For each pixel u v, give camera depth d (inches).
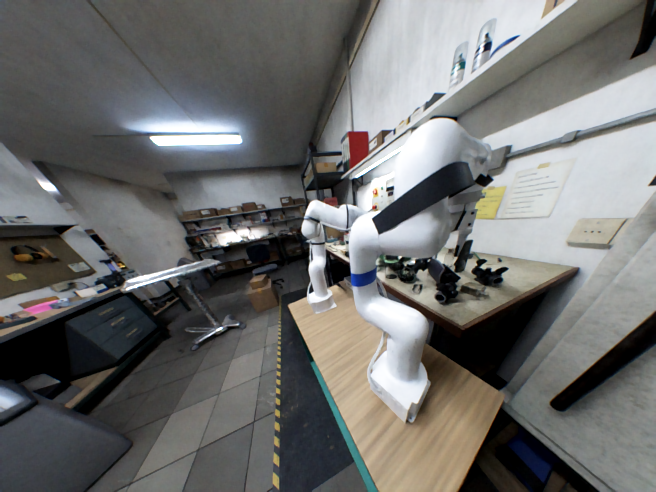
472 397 14.25
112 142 81.06
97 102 58.40
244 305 96.62
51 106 56.97
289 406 39.56
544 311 26.31
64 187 92.35
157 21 39.85
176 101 63.26
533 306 25.60
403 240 7.89
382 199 48.46
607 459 10.47
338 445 31.51
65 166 94.93
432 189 6.19
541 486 20.17
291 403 40.17
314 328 26.59
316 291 29.90
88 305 50.45
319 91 70.81
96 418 44.74
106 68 48.13
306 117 87.37
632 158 16.73
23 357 45.01
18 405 25.25
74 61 45.09
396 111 41.71
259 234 172.15
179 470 31.86
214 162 122.87
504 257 28.34
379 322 12.43
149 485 30.55
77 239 73.43
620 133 16.93
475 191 11.38
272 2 39.94
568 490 20.03
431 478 10.49
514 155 24.00
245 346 62.60
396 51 37.12
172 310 106.82
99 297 53.75
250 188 152.61
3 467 24.23
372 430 13.22
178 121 74.41
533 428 14.35
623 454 9.79
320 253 30.93
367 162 47.31
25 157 81.23
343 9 43.69
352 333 24.10
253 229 168.00
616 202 18.17
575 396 9.82
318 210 22.31
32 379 43.91
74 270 68.60
